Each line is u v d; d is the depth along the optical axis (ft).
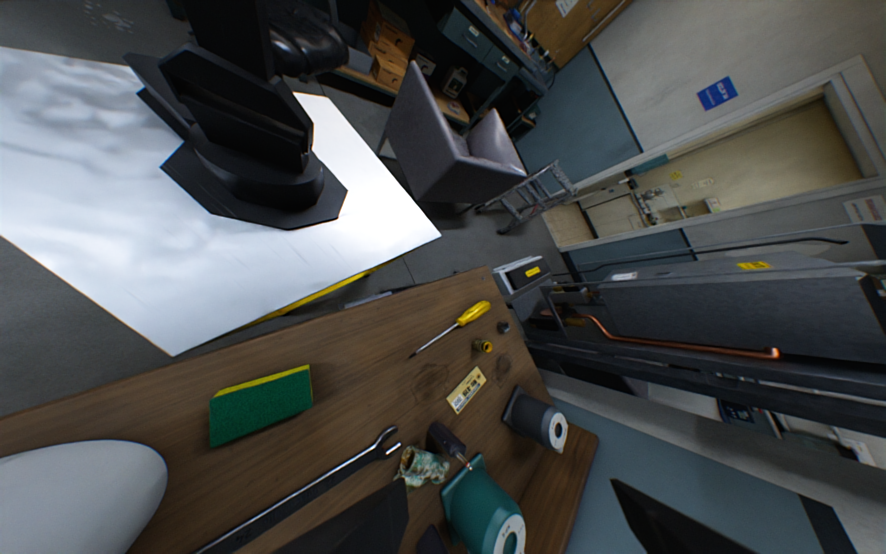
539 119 8.343
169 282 0.710
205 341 0.718
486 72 6.629
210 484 0.589
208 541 0.560
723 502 0.997
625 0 5.432
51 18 2.442
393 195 1.411
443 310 1.267
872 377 0.965
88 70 0.744
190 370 0.628
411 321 1.116
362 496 0.779
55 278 1.969
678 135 5.860
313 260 0.997
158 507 0.532
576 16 5.565
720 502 1.000
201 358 0.647
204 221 0.808
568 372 4.997
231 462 0.622
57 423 0.489
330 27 2.784
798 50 4.303
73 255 0.615
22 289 1.859
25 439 0.463
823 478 0.988
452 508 0.909
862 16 3.798
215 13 0.413
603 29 6.215
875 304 0.991
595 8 5.492
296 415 0.738
